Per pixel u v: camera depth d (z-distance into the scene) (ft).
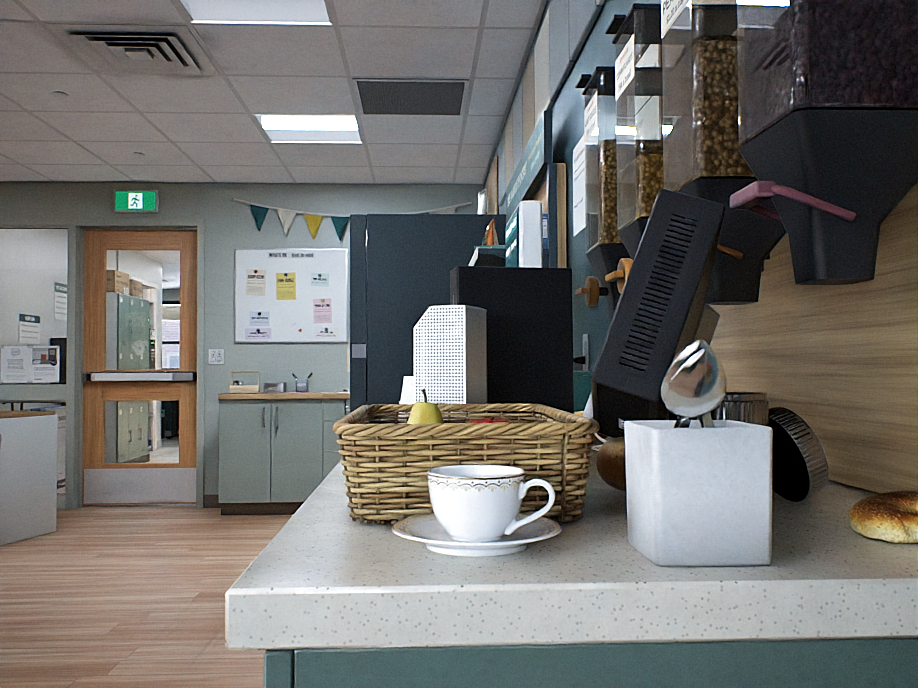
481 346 3.828
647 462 1.915
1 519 16.486
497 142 17.400
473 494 1.992
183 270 21.352
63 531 17.867
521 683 1.713
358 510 2.354
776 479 2.883
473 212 21.330
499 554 1.990
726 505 1.869
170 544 16.485
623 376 2.271
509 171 14.488
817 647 1.742
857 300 3.022
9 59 12.668
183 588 13.176
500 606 1.716
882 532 2.116
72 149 17.857
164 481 21.169
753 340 3.963
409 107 14.981
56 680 9.311
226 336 20.970
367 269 13.630
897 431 2.772
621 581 1.746
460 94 14.267
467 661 1.710
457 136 16.961
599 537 2.198
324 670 1.697
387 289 13.633
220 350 20.934
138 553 15.695
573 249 8.909
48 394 20.703
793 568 1.854
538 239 6.876
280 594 1.698
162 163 19.094
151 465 21.172
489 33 11.746
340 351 21.080
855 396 3.038
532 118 11.526
